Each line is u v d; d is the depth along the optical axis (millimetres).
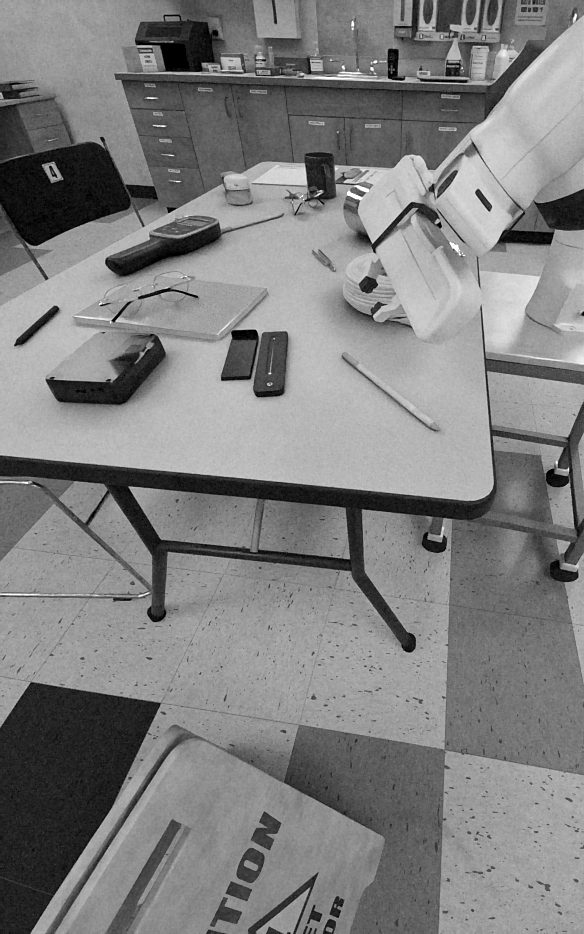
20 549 1192
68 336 605
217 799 403
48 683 948
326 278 784
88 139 3618
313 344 607
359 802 813
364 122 2803
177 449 442
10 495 1330
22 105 3149
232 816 422
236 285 727
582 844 779
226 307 664
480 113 2696
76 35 3143
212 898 404
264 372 536
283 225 1008
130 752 860
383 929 697
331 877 604
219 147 3010
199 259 834
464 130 2763
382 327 650
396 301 485
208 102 2842
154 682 953
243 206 1115
